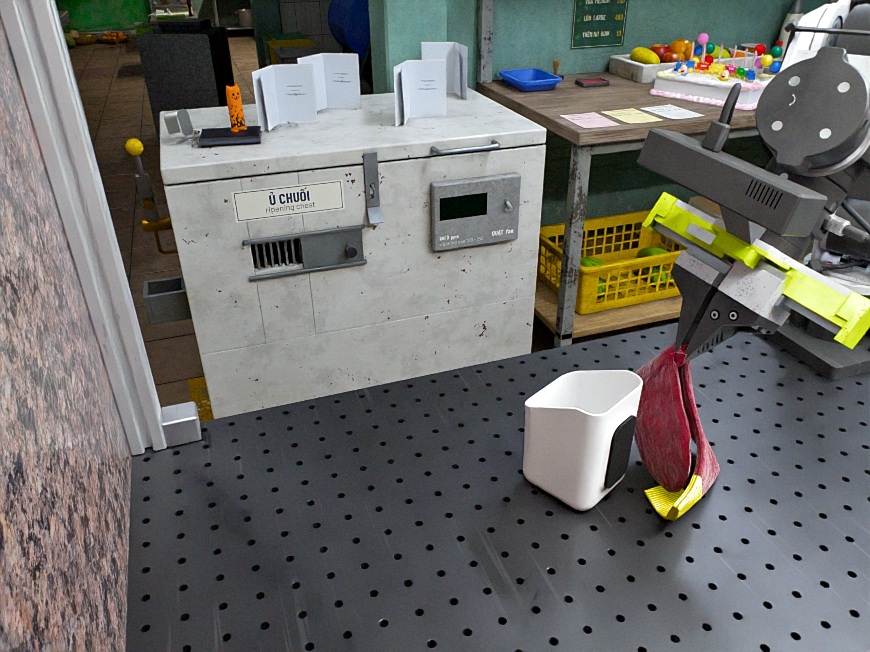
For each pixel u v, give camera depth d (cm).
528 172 182.2
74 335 47.4
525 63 235.8
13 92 43.1
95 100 592.7
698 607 47.5
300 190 164.0
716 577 49.6
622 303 223.7
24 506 30.8
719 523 54.0
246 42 872.9
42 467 34.5
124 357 57.3
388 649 44.9
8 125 40.4
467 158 174.5
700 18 249.6
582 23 235.3
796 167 42.7
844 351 72.5
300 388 190.5
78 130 47.7
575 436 51.3
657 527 53.7
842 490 57.1
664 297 229.1
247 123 184.3
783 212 40.4
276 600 48.2
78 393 45.3
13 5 43.2
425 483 58.1
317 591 48.8
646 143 48.4
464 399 68.2
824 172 45.2
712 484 57.8
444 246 180.9
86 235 51.7
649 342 77.2
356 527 53.9
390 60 215.5
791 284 48.4
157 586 49.3
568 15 232.8
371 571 50.3
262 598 48.3
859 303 44.8
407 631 46.0
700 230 53.3
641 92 215.9
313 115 183.2
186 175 153.9
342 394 69.1
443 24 215.6
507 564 50.7
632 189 275.4
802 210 40.3
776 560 50.9
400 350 195.6
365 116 190.0
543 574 49.9
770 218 41.1
